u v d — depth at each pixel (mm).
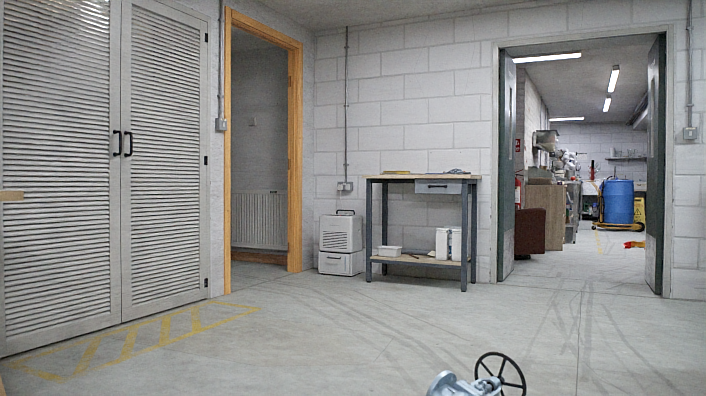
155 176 3022
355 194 4581
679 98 3453
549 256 5580
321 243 4411
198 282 3374
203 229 3409
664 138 3583
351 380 2049
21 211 2289
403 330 2756
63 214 2483
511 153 4416
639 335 2648
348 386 1987
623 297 3550
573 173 7244
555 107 9303
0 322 2201
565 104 8936
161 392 1906
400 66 4367
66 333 2496
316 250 4771
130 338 2562
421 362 2260
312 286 3917
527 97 6397
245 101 5112
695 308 3217
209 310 3153
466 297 3561
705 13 3371
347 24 4517
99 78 2669
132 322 2857
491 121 4032
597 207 8681
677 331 2713
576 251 5997
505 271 4215
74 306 2545
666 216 3502
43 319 2391
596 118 10782
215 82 3495
